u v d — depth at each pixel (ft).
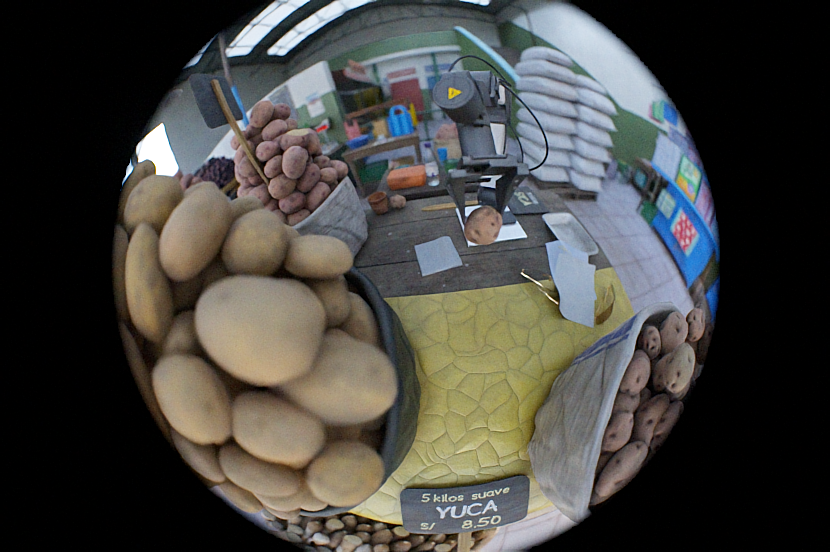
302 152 1.075
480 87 0.554
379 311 0.798
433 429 0.933
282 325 0.275
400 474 0.713
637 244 3.735
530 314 1.309
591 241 1.451
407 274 1.842
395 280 1.824
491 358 1.179
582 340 1.026
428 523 0.336
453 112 0.586
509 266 1.656
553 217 1.829
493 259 1.748
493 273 1.647
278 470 0.170
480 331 1.333
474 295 1.542
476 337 1.311
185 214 0.178
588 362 0.602
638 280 3.020
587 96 2.608
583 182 5.343
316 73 4.694
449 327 1.410
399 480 0.676
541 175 6.172
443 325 1.432
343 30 11.084
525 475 0.512
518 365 1.093
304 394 0.322
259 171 1.056
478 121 0.689
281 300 0.304
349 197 1.756
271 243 0.431
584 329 1.071
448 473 0.682
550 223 1.879
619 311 1.009
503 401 0.956
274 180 1.123
